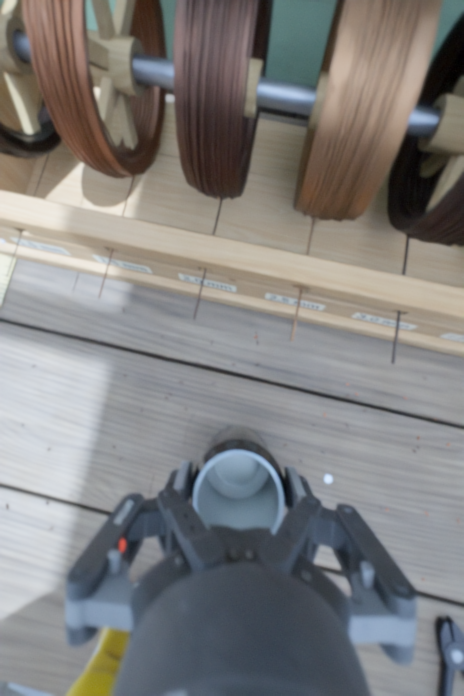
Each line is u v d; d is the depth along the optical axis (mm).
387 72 150
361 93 157
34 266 341
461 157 214
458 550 290
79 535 295
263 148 340
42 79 178
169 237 253
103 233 254
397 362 320
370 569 124
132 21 243
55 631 282
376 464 303
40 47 168
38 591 288
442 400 313
